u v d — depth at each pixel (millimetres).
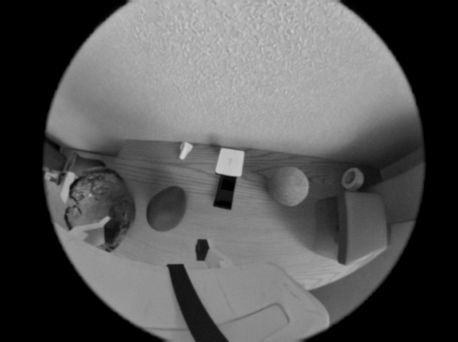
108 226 52
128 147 230
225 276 53
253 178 211
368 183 212
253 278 55
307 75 92
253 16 51
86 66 53
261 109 148
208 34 68
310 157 239
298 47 69
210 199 189
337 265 127
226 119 172
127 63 79
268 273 61
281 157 235
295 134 184
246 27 61
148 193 185
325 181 213
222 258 78
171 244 149
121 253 122
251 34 66
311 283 117
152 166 211
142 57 78
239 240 160
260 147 236
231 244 157
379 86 61
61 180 240
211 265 80
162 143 238
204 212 178
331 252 143
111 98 121
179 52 82
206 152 232
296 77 98
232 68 100
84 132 205
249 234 165
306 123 157
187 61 92
